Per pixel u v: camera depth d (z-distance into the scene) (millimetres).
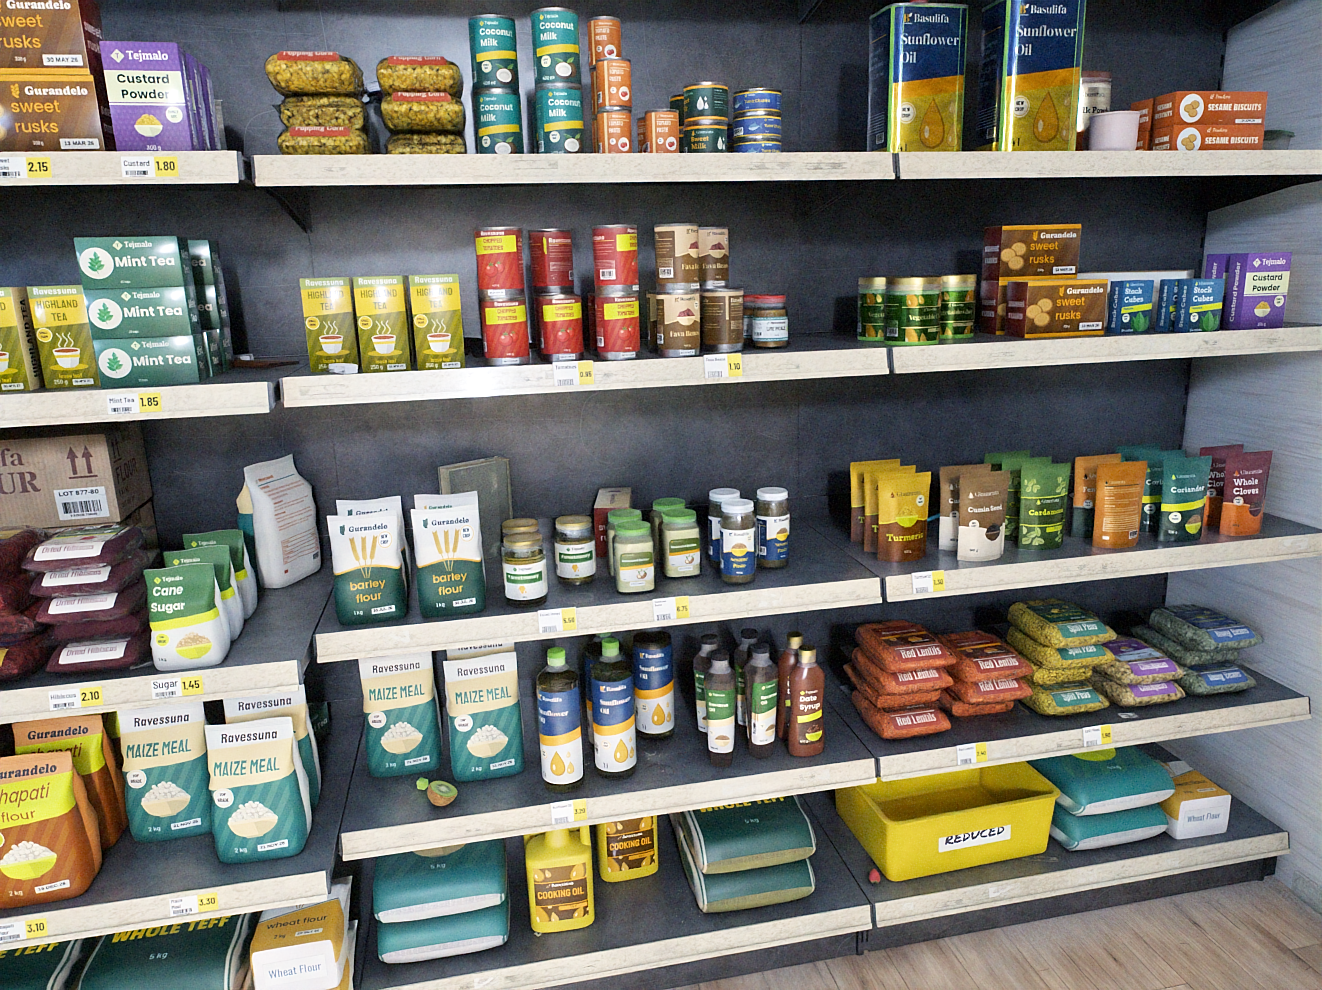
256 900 1462
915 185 1990
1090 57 2004
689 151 1535
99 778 1537
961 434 2151
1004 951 1936
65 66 1221
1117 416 2226
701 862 1785
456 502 1661
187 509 1835
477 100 1459
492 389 1451
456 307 1449
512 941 1783
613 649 1684
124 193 1685
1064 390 2180
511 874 1981
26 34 1206
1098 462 1877
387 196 1778
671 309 1533
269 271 1766
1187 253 2163
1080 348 1652
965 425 2148
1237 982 1836
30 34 1206
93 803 1542
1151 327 1874
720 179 1442
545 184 1778
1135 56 2025
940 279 1638
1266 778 2142
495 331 1478
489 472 1842
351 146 1368
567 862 1770
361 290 1428
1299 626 2023
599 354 1552
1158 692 1929
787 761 1775
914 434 2126
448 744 1877
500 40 1430
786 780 1735
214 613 1388
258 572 1723
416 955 1708
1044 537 1815
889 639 1844
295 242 1763
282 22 1674
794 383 2037
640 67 1819
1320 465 1942
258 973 1516
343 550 1511
